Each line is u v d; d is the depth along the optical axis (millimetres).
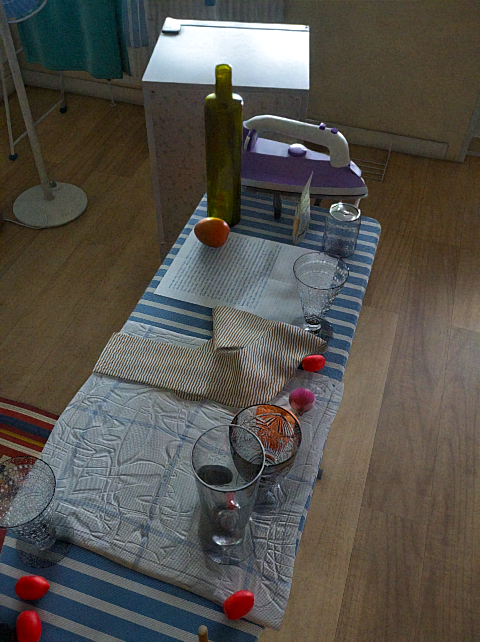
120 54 2429
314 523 1720
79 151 3025
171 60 1814
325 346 986
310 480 831
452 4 2526
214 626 704
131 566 748
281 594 728
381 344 2181
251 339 989
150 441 870
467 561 1652
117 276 2408
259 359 962
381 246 2554
